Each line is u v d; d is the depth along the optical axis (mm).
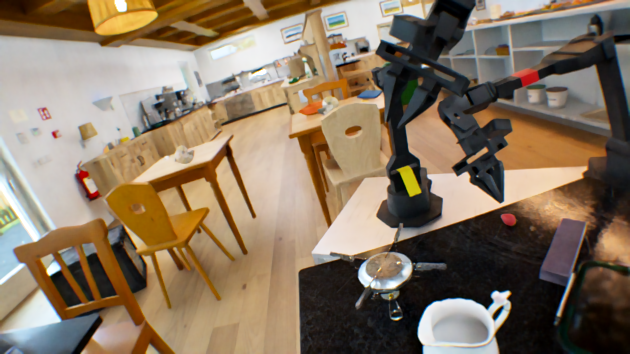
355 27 8991
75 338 568
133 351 886
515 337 338
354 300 492
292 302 1564
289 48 9116
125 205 1467
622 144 557
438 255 528
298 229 2259
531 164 2082
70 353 526
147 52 5942
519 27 2773
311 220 2329
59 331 604
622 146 559
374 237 854
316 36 3344
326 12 8774
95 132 3592
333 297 512
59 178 3043
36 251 923
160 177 1820
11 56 2694
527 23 2760
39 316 2028
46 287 948
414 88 4803
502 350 329
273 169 3744
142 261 2313
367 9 8801
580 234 423
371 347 397
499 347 334
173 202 3721
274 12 8426
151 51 6139
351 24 8950
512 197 812
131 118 4835
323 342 429
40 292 2408
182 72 8397
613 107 539
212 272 2029
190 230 1663
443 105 569
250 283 1810
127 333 972
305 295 536
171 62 7114
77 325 610
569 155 2018
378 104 1869
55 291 972
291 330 1383
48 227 2816
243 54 9082
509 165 2173
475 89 561
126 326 1010
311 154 1891
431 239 575
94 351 917
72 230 919
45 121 3010
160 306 1805
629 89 2056
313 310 496
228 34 8563
